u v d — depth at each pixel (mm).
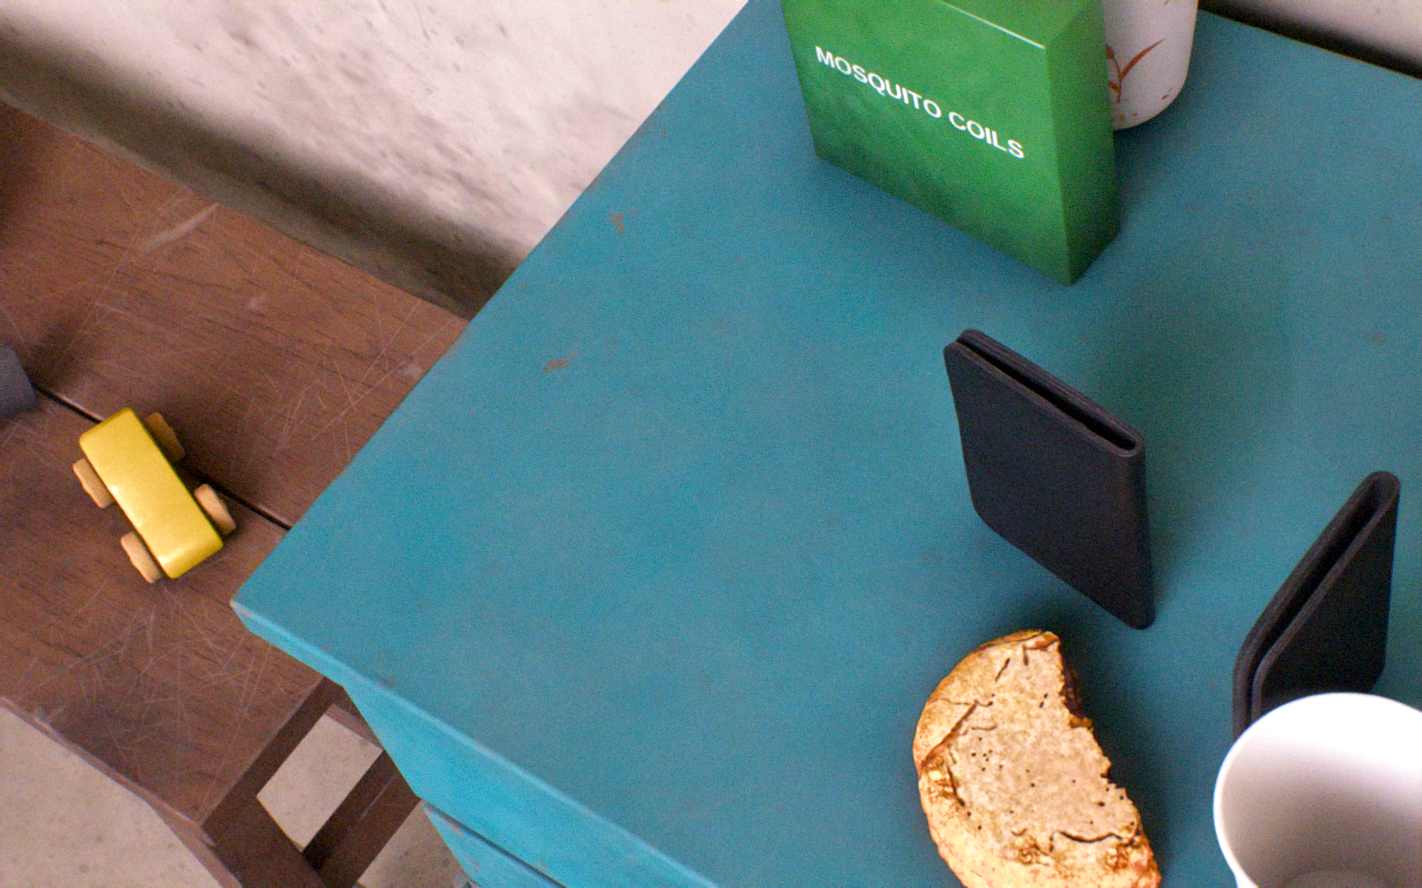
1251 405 791
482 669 791
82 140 1609
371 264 1726
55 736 1325
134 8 1621
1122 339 818
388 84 1467
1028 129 779
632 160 919
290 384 1436
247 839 1446
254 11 1504
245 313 1480
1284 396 790
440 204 1563
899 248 864
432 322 1443
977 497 771
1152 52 833
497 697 783
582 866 868
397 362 1429
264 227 1522
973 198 838
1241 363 802
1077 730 707
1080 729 707
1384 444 771
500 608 804
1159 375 806
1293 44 884
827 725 751
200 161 1776
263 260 1504
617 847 758
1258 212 840
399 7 1375
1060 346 822
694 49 1209
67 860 1796
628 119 1311
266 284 1491
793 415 828
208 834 1272
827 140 883
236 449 1414
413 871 1728
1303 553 753
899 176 865
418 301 1455
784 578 788
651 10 1205
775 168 901
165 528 1344
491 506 831
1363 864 675
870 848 722
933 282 851
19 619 1371
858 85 836
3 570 1395
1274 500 767
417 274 1686
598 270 888
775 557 794
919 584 776
